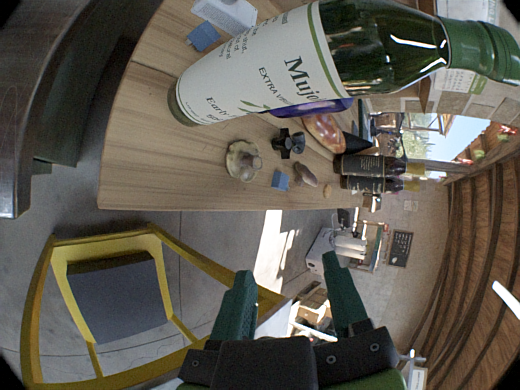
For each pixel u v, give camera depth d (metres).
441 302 3.119
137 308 0.588
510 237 0.783
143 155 0.152
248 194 0.269
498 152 0.951
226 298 0.116
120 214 0.747
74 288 0.386
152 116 0.153
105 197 0.127
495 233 1.023
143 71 0.135
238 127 0.242
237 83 0.105
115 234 0.626
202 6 0.144
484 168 1.430
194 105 0.140
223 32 0.197
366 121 0.950
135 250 0.686
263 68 0.090
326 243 2.437
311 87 0.089
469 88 0.480
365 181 0.553
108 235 0.601
